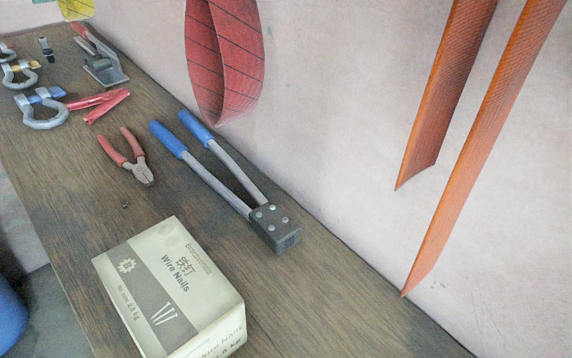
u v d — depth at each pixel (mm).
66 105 790
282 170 621
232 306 401
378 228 494
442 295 456
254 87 416
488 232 370
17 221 1436
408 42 350
